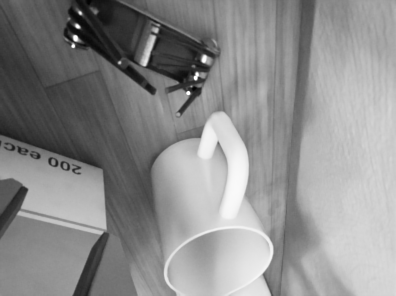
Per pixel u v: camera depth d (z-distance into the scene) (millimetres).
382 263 276
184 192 247
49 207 234
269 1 218
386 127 226
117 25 213
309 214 408
